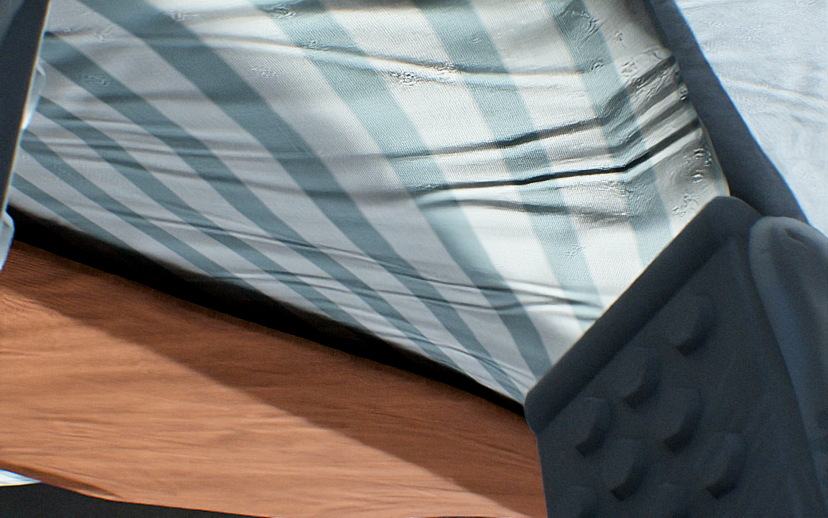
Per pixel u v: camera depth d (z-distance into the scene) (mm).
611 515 85
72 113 411
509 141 398
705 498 78
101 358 685
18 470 1110
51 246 562
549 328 511
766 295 81
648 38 382
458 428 716
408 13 351
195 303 618
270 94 383
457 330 562
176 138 420
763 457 76
